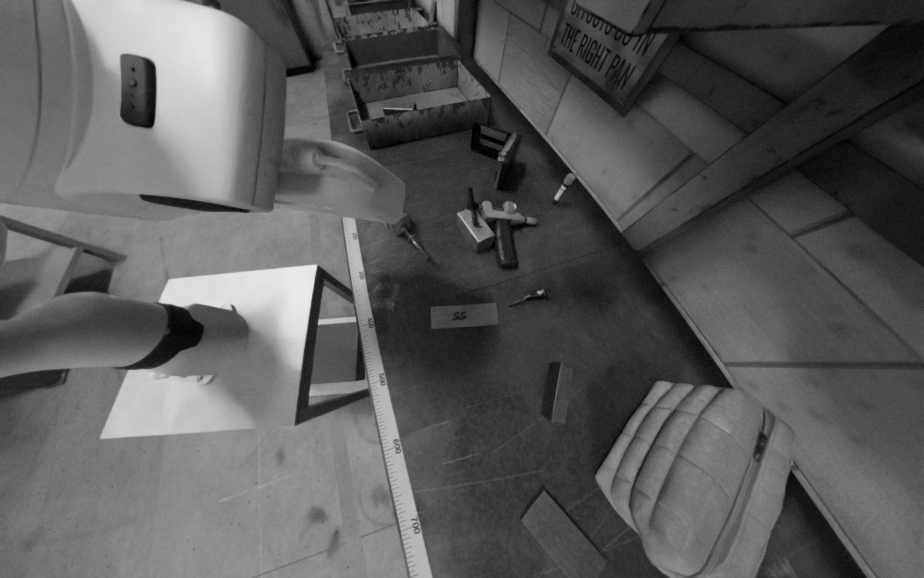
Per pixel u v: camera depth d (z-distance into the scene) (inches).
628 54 14.27
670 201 13.30
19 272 43.40
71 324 8.63
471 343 13.56
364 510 34.96
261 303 18.65
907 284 7.98
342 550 32.70
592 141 20.64
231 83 2.31
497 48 29.38
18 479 34.71
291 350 17.06
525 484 10.62
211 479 35.99
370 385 12.46
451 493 10.45
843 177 8.29
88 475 35.43
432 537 9.72
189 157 2.37
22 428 38.03
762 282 12.26
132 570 30.62
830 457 11.23
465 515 10.09
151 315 11.70
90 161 2.23
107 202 2.62
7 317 39.01
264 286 19.32
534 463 10.99
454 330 13.88
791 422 12.51
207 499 34.80
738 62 10.50
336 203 4.51
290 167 3.84
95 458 36.53
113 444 37.56
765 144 8.87
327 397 42.13
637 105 15.89
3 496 33.61
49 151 2.06
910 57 5.60
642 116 15.77
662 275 18.16
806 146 7.87
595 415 11.92
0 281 42.41
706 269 14.90
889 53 5.85
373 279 15.25
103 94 2.12
